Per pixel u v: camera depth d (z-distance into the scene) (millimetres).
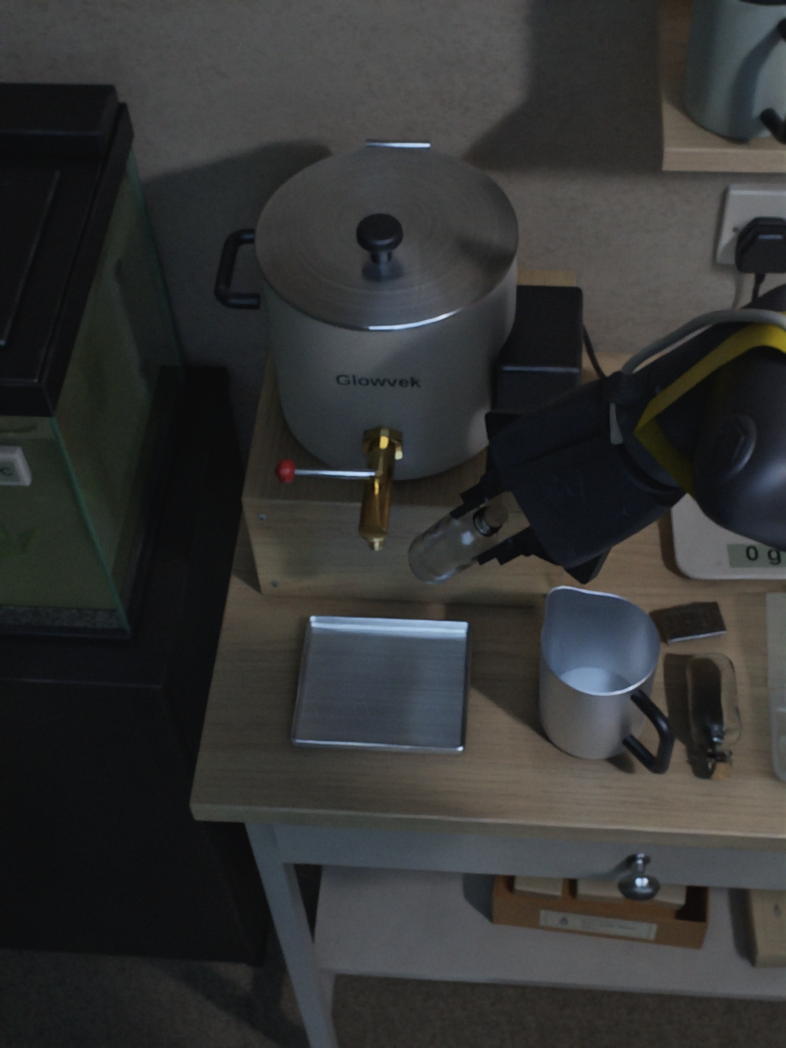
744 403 778
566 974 1691
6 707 1341
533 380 1119
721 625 1242
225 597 1562
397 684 1229
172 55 1226
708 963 1694
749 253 1309
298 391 1138
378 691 1226
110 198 1176
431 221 1085
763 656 1236
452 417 1132
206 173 1325
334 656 1247
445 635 1256
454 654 1245
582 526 939
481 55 1204
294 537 1214
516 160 1288
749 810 1155
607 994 1861
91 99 1180
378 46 1204
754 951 1662
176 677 1355
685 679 1226
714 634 1238
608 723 1134
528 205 1327
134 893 1675
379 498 1090
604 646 1204
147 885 1653
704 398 831
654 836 1156
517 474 954
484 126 1261
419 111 1253
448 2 1167
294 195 1114
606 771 1179
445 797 1170
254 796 1176
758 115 1022
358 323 1039
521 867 1251
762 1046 1817
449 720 1208
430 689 1226
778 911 1669
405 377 1080
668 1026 1835
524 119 1252
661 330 1441
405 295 1047
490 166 1295
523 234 1355
